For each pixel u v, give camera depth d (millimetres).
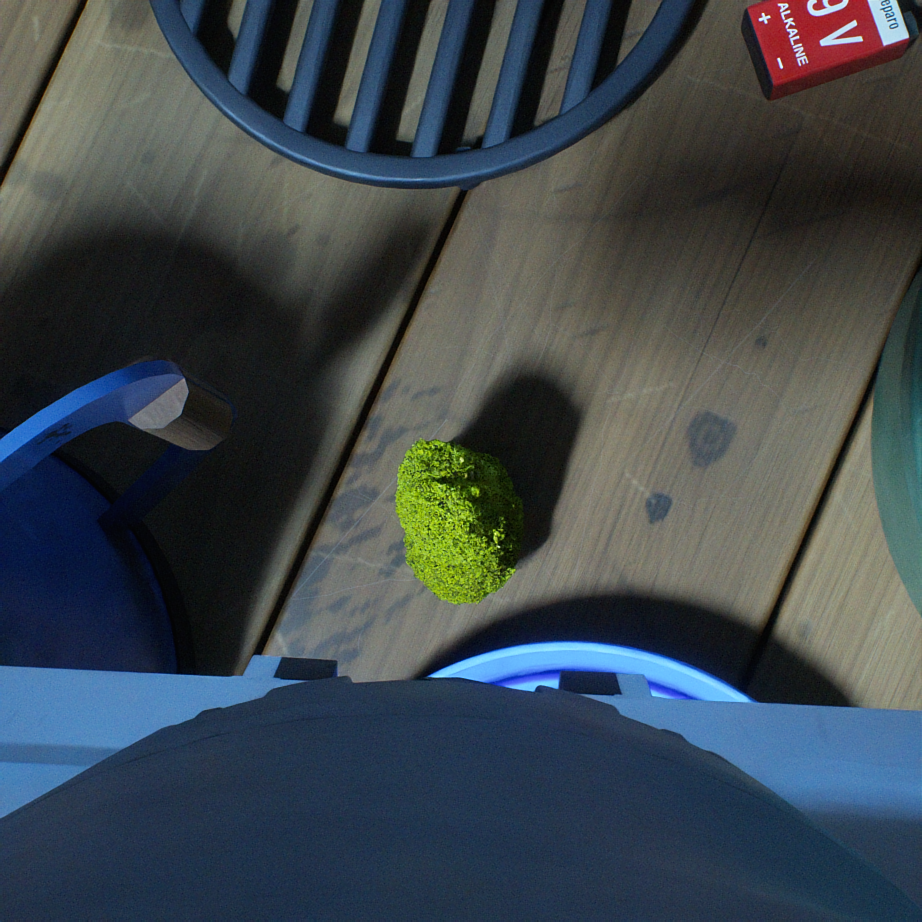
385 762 103
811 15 527
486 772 102
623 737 121
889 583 524
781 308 536
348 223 550
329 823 86
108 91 561
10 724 225
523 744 111
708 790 113
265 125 537
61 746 218
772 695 523
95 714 231
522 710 122
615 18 550
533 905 61
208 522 542
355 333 545
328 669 294
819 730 239
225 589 540
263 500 542
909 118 539
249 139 555
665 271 540
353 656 534
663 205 542
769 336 535
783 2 529
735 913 61
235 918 62
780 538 528
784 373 533
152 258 553
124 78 561
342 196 551
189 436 441
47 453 402
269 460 543
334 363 545
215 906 65
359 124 535
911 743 235
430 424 540
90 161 559
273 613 542
